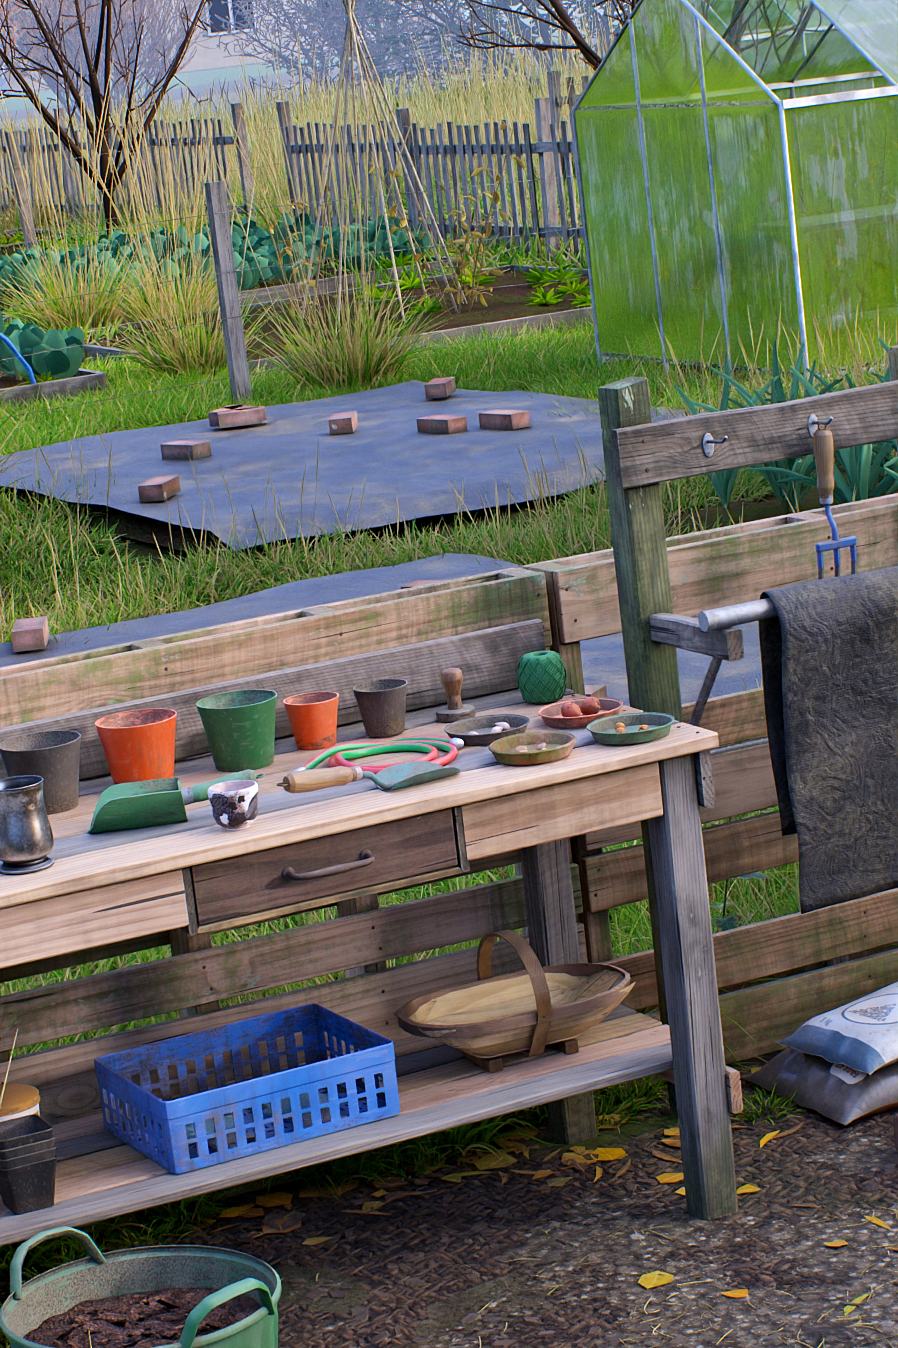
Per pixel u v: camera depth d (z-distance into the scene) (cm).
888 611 565.8
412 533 1210.8
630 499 573.2
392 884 514.8
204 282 2327.8
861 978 629.3
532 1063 554.6
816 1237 534.5
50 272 2373.7
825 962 638.6
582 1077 544.4
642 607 577.1
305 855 507.8
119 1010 565.7
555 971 570.8
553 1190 569.4
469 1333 512.4
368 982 585.1
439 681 575.1
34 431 1633.6
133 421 1631.1
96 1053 564.9
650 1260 533.2
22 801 491.9
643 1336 503.6
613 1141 589.9
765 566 608.1
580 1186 569.8
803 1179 560.7
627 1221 551.1
